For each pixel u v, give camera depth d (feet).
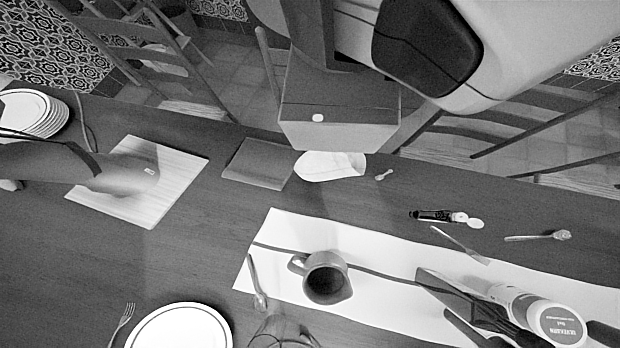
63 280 1.577
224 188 1.837
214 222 1.733
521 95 1.820
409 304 1.531
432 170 1.906
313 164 1.083
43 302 1.526
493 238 1.699
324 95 0.293
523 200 1.812
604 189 2.852
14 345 1.436
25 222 1.726
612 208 1.791
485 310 0.964
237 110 5.006
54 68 3.992
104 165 1.400
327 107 0.288
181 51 2.192
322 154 0.948
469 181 1.870
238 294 1.550
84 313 1.503
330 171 1.146
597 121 4.945
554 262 1.638
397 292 1.558
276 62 2.044
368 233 1.705
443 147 4.682
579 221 1.751
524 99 1.858
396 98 0.287
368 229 1.719
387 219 1.749
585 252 1.665
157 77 2.819
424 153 3.031
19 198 1.796
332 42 0.173
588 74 4.791
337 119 0.283
